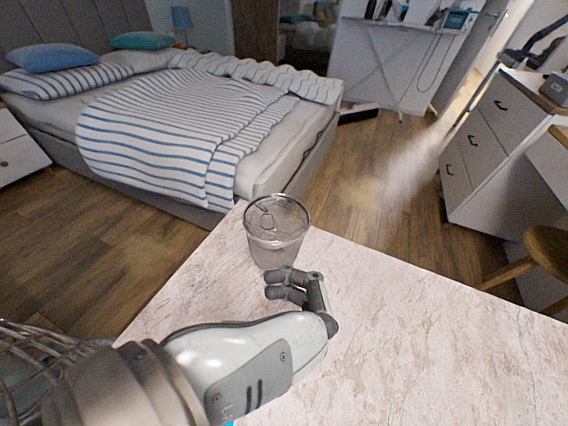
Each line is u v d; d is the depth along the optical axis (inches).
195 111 44.34
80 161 52.78
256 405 3.56
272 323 4.07
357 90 113.47
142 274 42.16
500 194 43.18
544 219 42.75
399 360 9.30
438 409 8.23
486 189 43.68
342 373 8.87
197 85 55.44
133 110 41.91
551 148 30.18
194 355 3.10
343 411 8.05
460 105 125.00
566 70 38.00
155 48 67.50
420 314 10.72
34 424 2.24
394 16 89.52
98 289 39.62
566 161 27.35
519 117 39.18
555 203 40.15
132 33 67.24
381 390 8.54
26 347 23.97
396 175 70.97
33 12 53.86
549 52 60.04
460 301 11.31
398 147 84.53
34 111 48.31
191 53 72.23
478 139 50.39
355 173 70.38
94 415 2.03
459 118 99.72
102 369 2.43
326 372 8.86
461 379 8.93
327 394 8.37
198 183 34.00
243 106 47.52
